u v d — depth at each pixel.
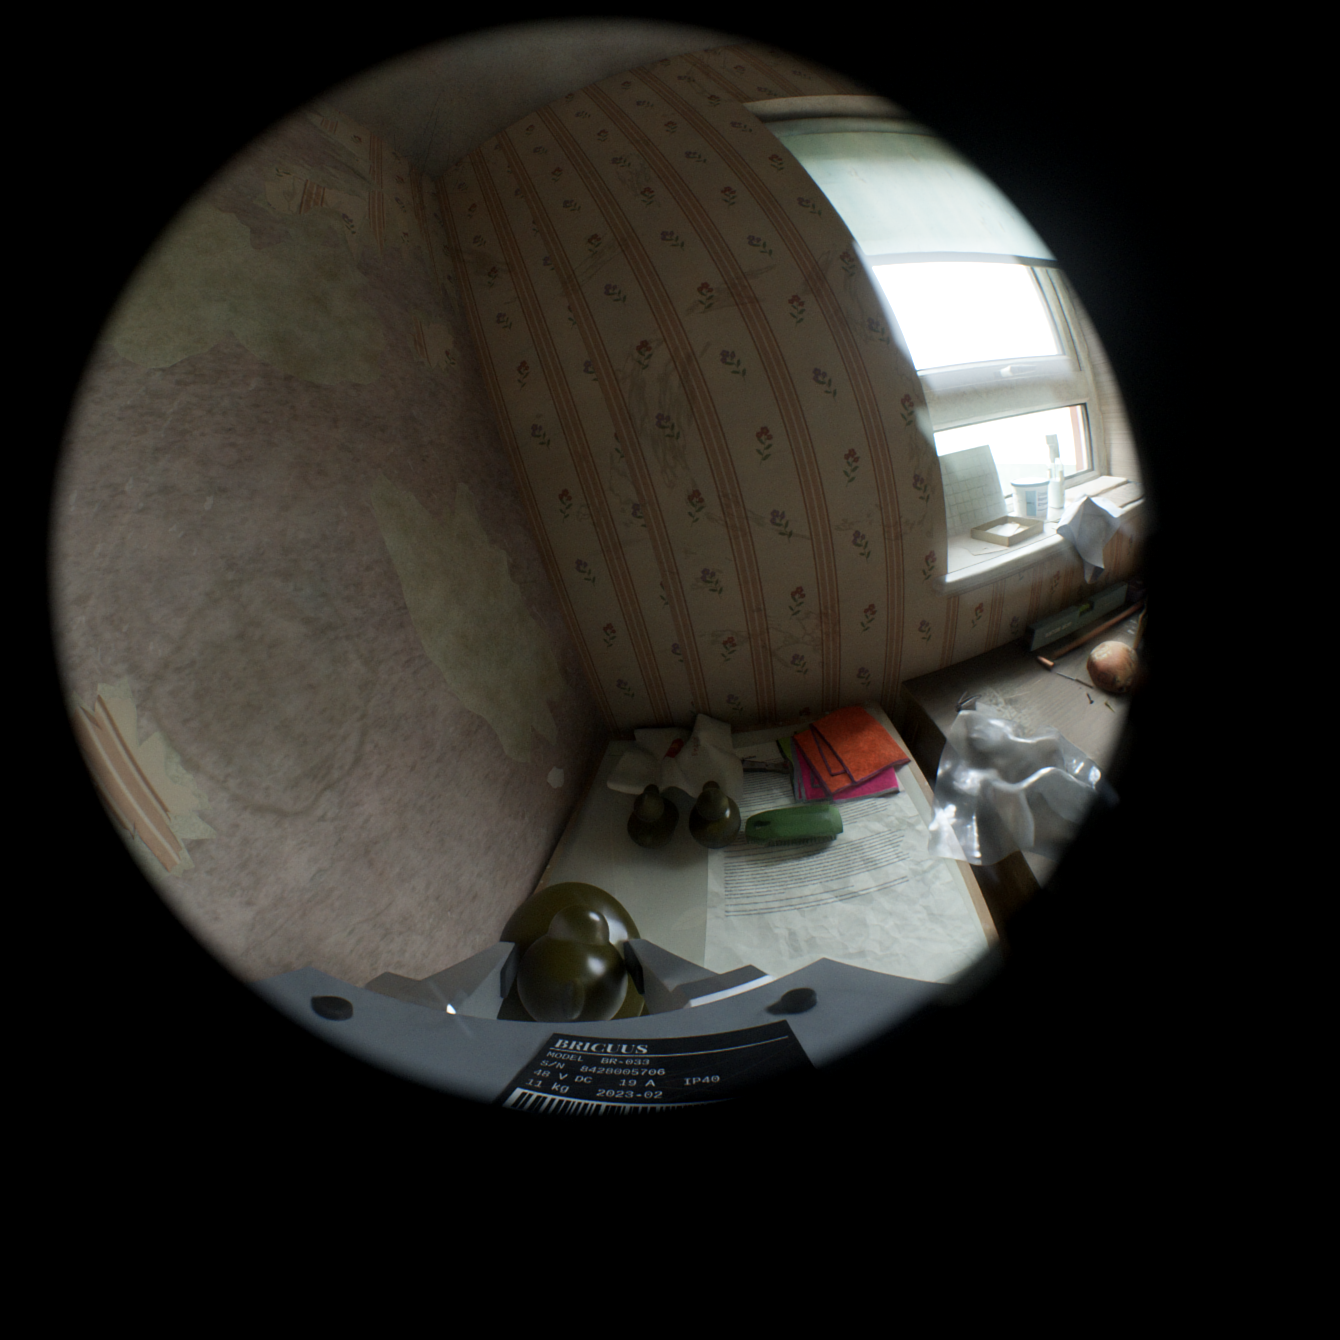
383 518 0.286
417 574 0.316
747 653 0.488
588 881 0.285
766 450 0.396
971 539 0.362
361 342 0.265
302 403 0.201
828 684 0.448
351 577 0.240
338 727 0.189
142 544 0.072
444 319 0.421
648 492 0.474
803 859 0.219
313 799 0.143
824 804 0.275
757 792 0.345
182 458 0.099
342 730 0.191
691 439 0.429
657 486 0.466
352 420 0.257
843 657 0.428
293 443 0.194
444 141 0.274
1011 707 0.191
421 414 0.358
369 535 0.267
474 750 0.318
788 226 0.262
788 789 0.325
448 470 0.394
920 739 0.319
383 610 0.266
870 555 0.376
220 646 0.119
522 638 0.467
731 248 0.309
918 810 0.187
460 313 0.467
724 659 0.505
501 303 0.453
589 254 0.379
